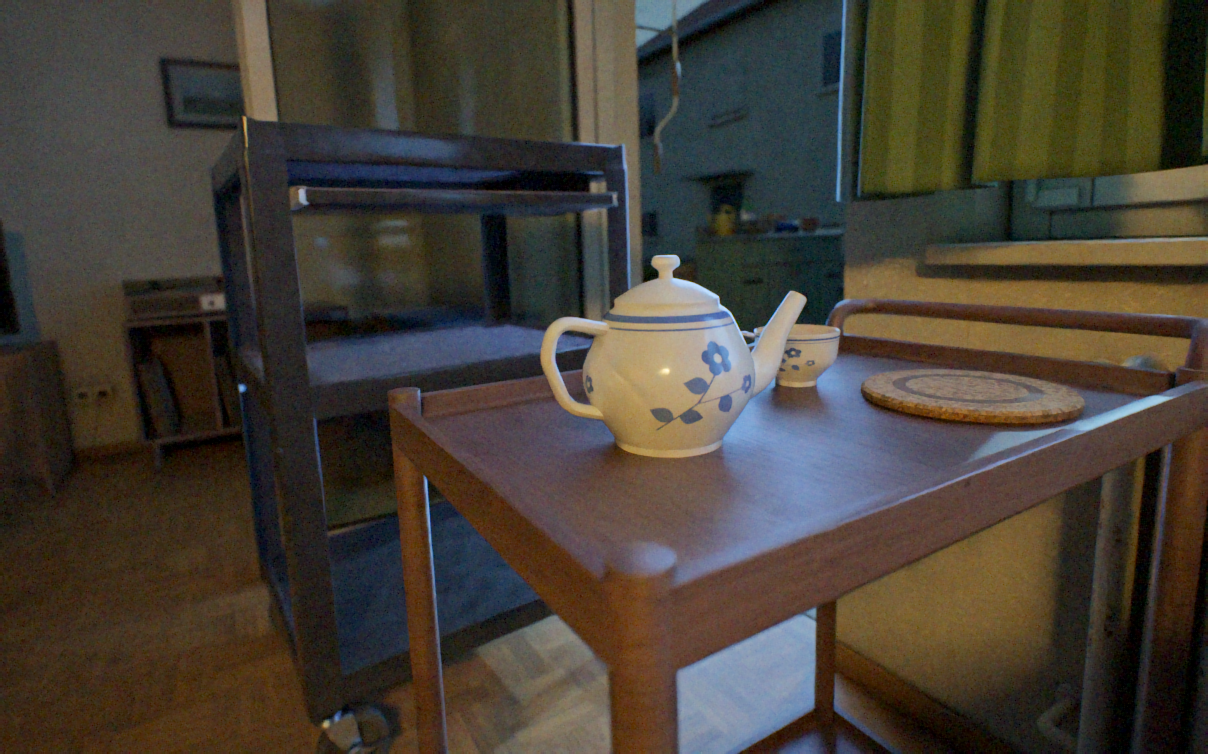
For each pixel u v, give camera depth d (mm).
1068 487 420
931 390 588
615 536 343
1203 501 560
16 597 1678
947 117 773
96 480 2570
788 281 3892
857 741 931
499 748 1106
